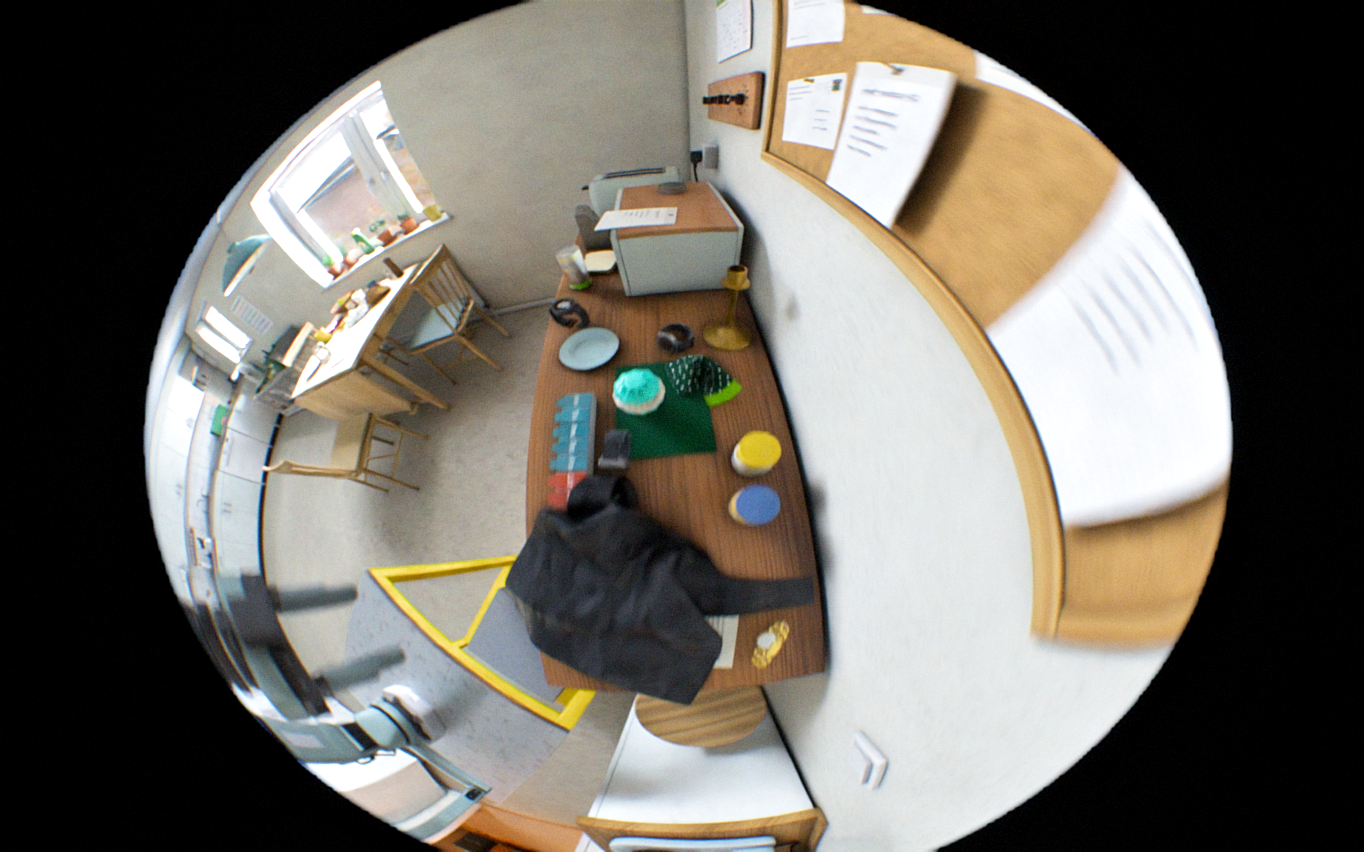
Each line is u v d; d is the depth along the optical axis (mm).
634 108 546
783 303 404
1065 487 58
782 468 422
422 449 1366
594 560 354
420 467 1324
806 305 332
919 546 183
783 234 331
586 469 401
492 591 897
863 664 231
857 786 111
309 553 1050
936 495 168
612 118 587
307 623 777
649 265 483
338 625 861
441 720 238
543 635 330
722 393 467
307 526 1136
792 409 452
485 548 1164
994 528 114
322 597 85
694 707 444
